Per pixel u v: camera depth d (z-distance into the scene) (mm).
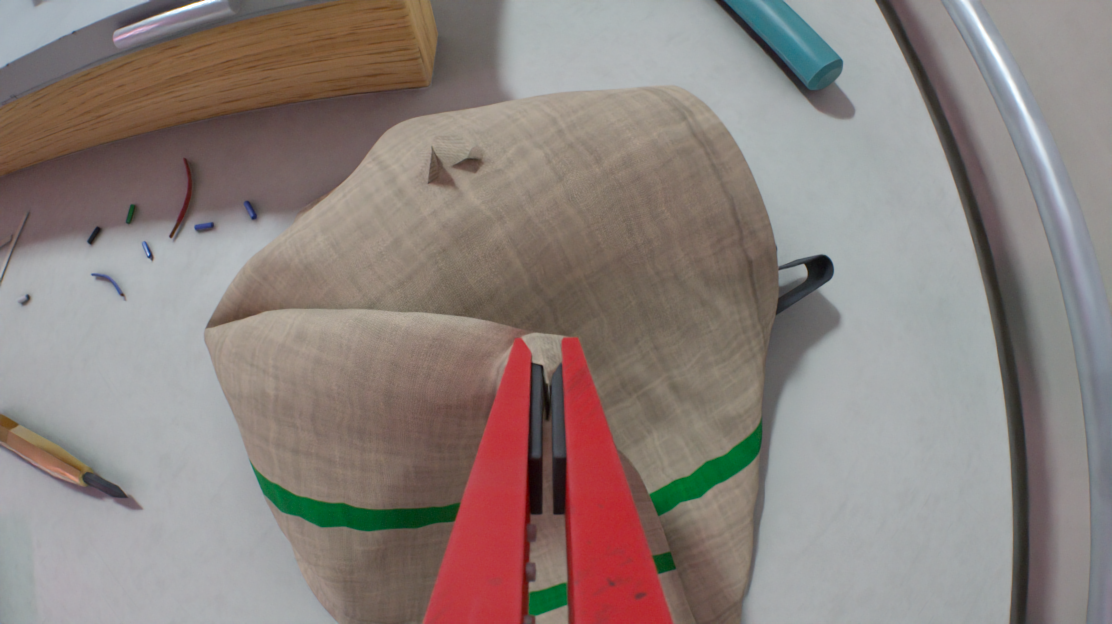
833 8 226
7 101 145
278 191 194
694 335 144
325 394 108
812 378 172
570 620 56
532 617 53
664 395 149
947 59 228
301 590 153
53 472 150
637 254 131
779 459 165
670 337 144
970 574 148
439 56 212
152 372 174
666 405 150
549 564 151
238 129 204
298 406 112
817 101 206
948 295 180
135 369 174
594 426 74
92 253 190
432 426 110
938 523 155
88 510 157
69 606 145
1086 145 141
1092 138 137
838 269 183
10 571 146
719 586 148
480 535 56
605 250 128
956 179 241
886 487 160
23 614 141
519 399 80
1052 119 159
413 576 139
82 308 182
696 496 152
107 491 152
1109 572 87
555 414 78
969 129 223
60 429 167
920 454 163
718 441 151
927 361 173
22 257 191
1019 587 174
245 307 136
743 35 217
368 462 117
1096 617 86
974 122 217
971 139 222
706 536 150
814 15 223
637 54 211
